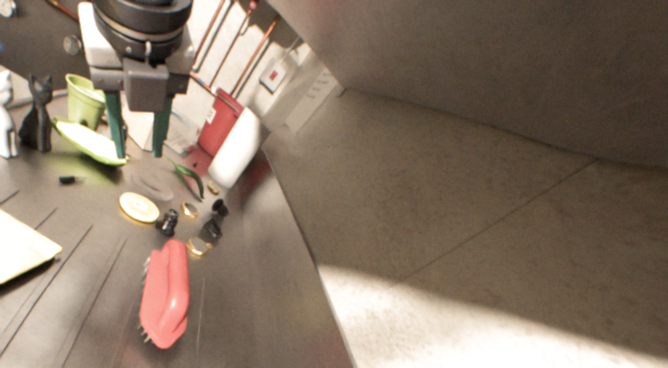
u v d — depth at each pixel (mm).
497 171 190
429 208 241
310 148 536
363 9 210
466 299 185
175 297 245
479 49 143
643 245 107
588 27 93
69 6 719
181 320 261
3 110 257
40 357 205
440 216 228
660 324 97
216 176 754
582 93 110
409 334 217
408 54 216
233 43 834
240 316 429
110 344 254
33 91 281
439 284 208
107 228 348
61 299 247
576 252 130
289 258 420
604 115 109
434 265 218
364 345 254
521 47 118
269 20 783
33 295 228
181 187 580
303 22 351
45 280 244
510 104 156
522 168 172
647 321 100
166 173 574
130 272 329
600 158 131
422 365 198
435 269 216
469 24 134
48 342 216
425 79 228
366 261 292
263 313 425
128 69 136
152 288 288
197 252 449
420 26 171
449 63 179
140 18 109
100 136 419
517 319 150
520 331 147
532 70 123
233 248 563
